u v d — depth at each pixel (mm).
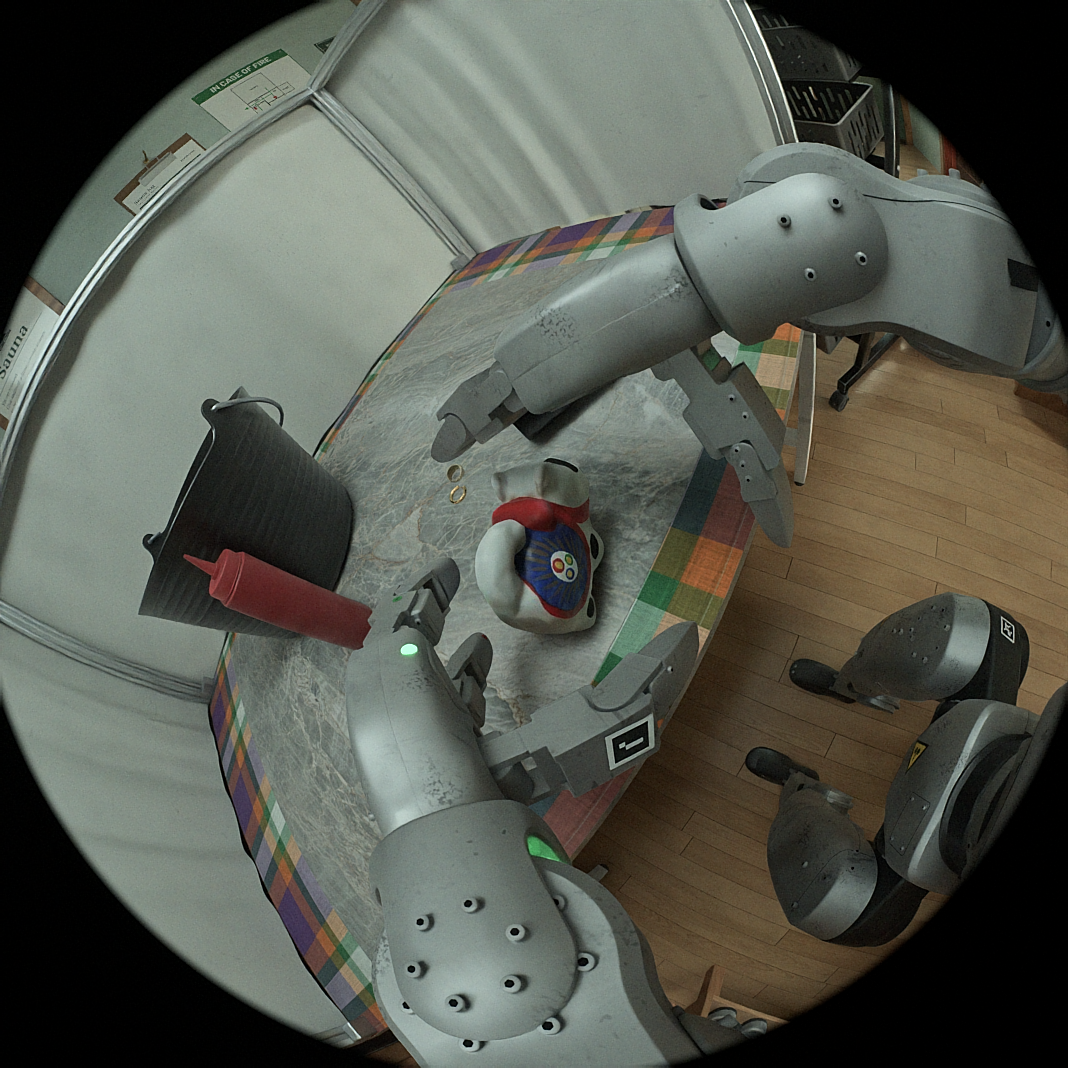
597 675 236
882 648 262
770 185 57
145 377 403
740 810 640
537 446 357
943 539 602
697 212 75
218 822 342
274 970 155
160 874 170
